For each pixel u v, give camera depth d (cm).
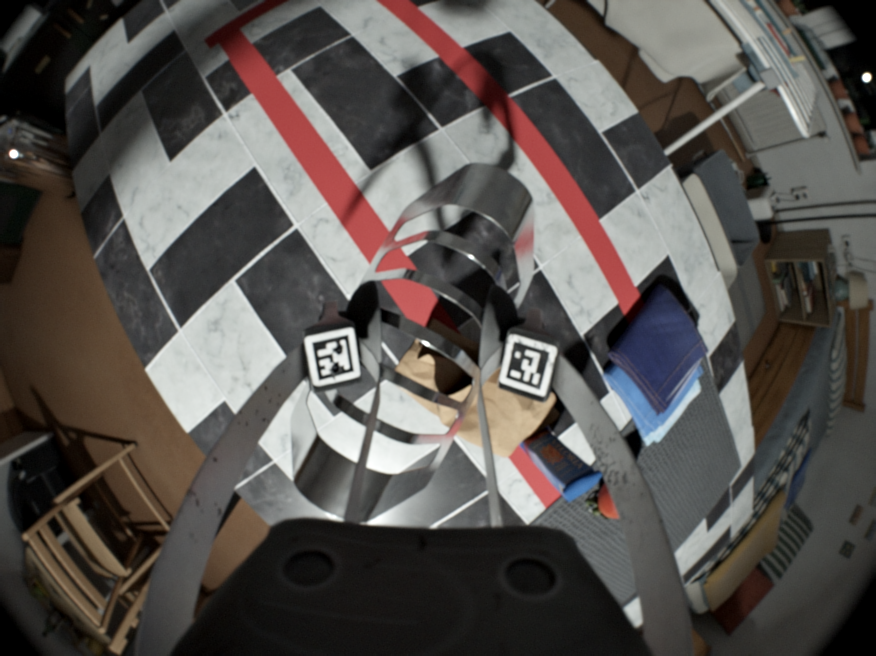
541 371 11.3
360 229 32.2
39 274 83.5
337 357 11.8
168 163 28.6
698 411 39.5
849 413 84.9
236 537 108.5
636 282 36.2
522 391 11.8
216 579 109.4
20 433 79.5
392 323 14.5
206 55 27.1
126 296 29.5
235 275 31.2
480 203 15.1
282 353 32.5
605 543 39.9
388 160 31.8
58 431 91.8
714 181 84.5
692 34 30.9
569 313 35.5
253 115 29.4
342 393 33.6
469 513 36.6
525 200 16.0
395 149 31.8
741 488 45.3
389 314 14.7
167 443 101.8
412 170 32.2
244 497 33.4
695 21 27.8
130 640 15.4
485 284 34.1
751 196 109.6
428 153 32.2
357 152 31.4
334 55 29.6
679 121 112.8
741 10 16.1
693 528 43.4
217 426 32.3
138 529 102.4
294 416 19.4
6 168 30.0
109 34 21.4
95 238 27.8
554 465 28.7
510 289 34.5
